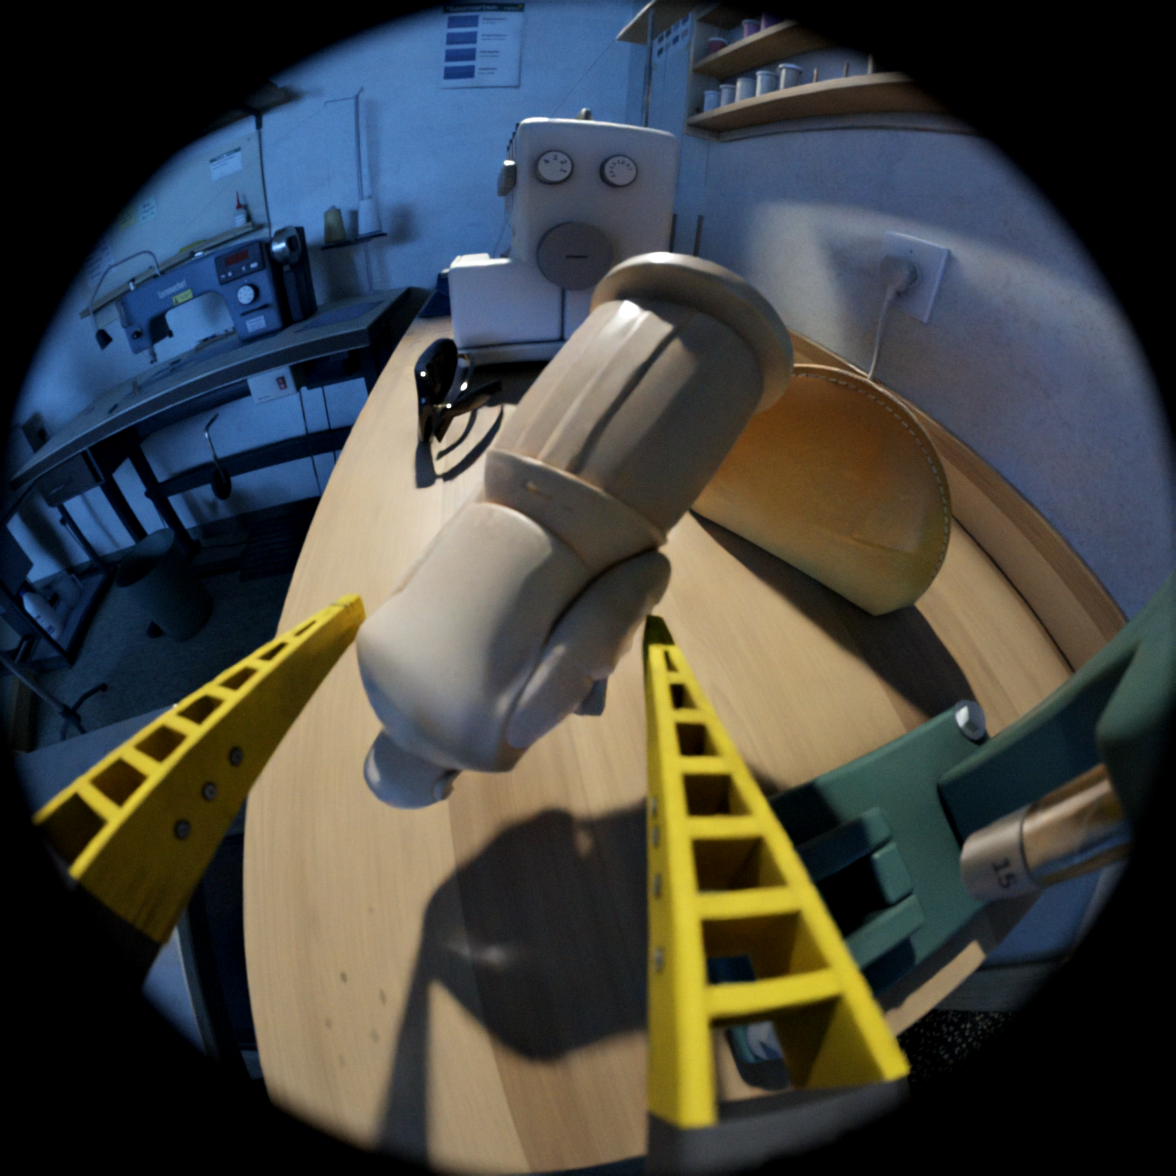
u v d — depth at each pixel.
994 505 0.239
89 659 0.848
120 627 0.965
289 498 1.335
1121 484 0.132
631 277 0.100
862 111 0.186
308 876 0.108
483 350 0.383
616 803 0.139
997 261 0.170
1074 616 0.174
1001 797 0.090
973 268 0.195
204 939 0.173
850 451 0.174
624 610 0.094
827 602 0.209
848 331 0.373
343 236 0.709
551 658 0.086
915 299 0.265
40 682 0.715
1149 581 0.117
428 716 0.080
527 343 0.392
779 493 0.208
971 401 0.253
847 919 0.096
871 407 0.158
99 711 0.739
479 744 0.081
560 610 0.091
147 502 1.082
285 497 1.326
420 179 0.719
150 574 0.779
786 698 0.170
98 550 1.091
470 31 0.393
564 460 0.089
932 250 0.221
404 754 0.095
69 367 0.568
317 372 0.843
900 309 0.287
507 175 0.271
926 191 0.195
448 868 0.119
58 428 0.669
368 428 0.319
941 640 0.193
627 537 0.091
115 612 1.005
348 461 0.283
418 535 0.228
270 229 0.667
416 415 0.334
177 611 0.905
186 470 1.080
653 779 0.062
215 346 0.708
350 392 1.136
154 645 0.944
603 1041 0.082
